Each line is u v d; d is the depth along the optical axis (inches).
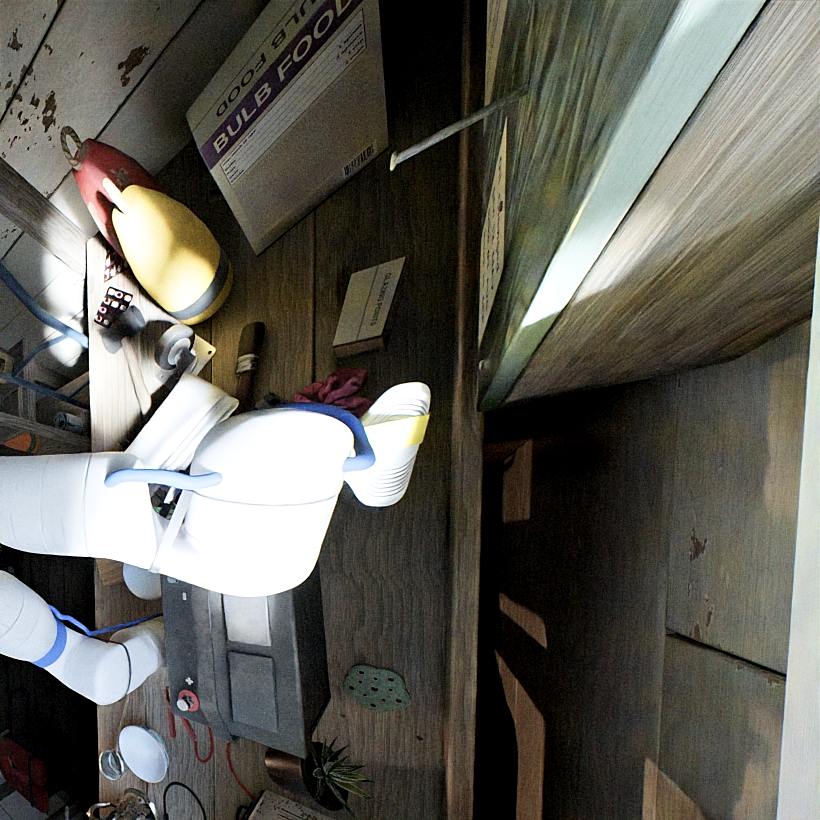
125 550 7.47
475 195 13.31
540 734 20.78
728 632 8.39
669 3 2.71
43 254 39.19
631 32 3.20
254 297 22.22
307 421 5.62
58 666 19.91
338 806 18.57
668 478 10.56
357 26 12.91
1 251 38.67
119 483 6.87
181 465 25.33
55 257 39.65
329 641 20.06
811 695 4.17
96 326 32.73
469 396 13.67
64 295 45.91
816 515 4.15
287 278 20.78
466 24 13.49
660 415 10.96
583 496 15.99
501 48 8.69
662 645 10.68
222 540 6.70
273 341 21.52
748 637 7.89
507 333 7.51
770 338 7.31
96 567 34.32
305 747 15.08
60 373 66.97
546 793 19.62
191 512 7.34
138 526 7.21
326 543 19.94
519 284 6.67
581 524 16.12
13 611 14.08
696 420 9.49
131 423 30.16
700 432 9.34
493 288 8.74
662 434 10.86
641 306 6.12
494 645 32.73
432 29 15.92
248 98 14.37
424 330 16.58
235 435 6.04
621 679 12.73
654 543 11.12
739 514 8.17
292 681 15.25
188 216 18.77
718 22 2.68
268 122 15.27
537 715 21.34
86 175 20.29
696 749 9.28
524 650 24.10
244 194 18.06
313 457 5.48
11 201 29.96
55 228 33.60
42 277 42.57
